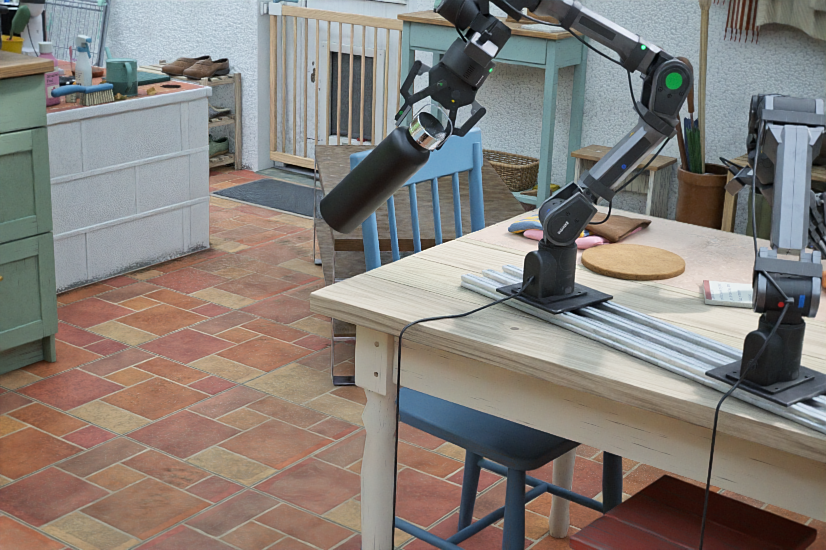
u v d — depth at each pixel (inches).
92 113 171.38
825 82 175.42
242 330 162.71
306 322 166.27
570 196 83.67
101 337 158.69
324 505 120.12
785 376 70.54
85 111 170.35
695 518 82.66
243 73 238.45
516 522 93.32
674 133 80.37
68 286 174.73
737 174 89.17
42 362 150.46
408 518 118.35
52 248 145.92
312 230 206.39
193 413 138.48
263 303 172.60
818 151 73.47
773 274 69.87
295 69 232.98
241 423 136.52
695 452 74.21
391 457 89.24
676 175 191.66
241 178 236.96
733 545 79.57
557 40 187.07
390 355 85.98
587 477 127.47
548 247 82.51
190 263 187.91
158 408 139.39
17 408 138.21
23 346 148.40
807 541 80.90
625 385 72.95
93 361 151.52
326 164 174.44
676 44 186.86
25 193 141.65
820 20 168.99
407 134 79.13
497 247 97.16
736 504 84.67
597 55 194.75
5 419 135.40
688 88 78.85
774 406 69.61
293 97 234.64
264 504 119.90
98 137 173.67
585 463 130.41
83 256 175.98
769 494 72.05
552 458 92.87
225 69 237.92
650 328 80.56
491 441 93.34
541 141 192.10
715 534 80.79
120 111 175.25
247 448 130.91
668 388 72.34
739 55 181.67
